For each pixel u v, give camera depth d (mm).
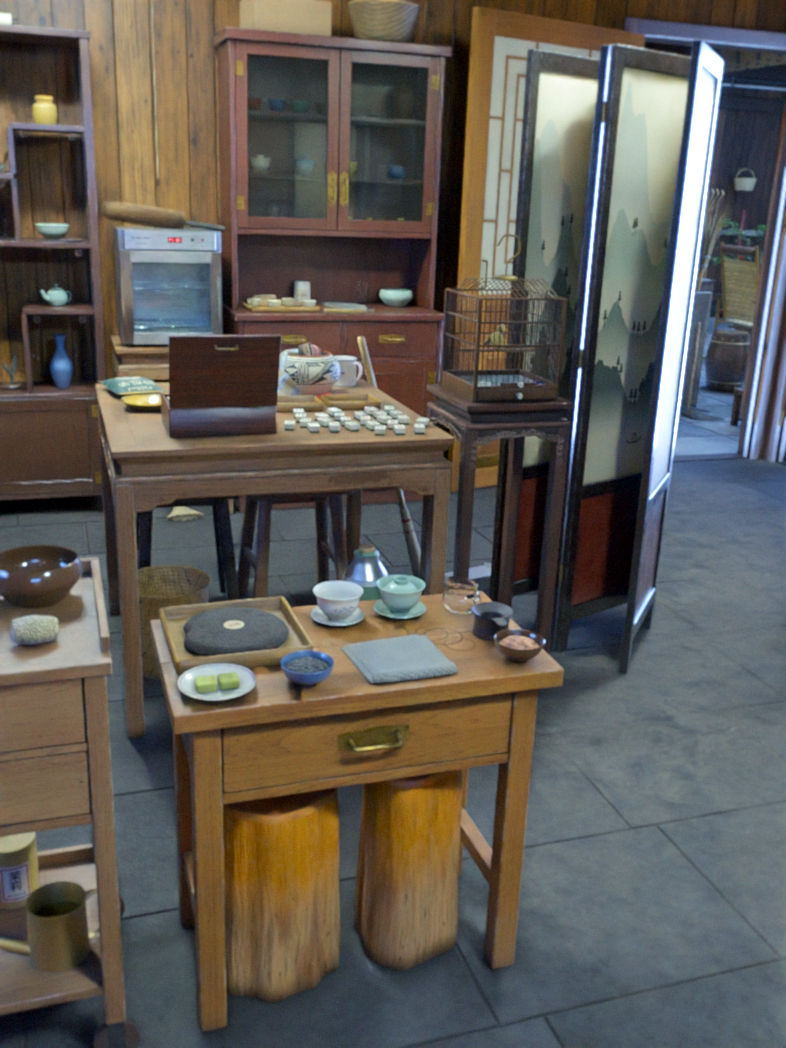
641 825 2345
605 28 4606
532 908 2057
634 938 1985
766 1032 1773
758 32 4967
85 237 4328
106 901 1557
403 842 1801
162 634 1763
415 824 1796
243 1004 1787
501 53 4336
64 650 1462
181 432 2533
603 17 4733
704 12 4881
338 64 4128
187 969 1861
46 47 4066
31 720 1433
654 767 2586
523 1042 1730
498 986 1851
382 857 1834
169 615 1810
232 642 1678
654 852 2249
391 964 1876
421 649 1723
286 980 1793
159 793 2393
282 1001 1797
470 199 4452
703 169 2944
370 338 4391
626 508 3233
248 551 3450
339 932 1901
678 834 2316
